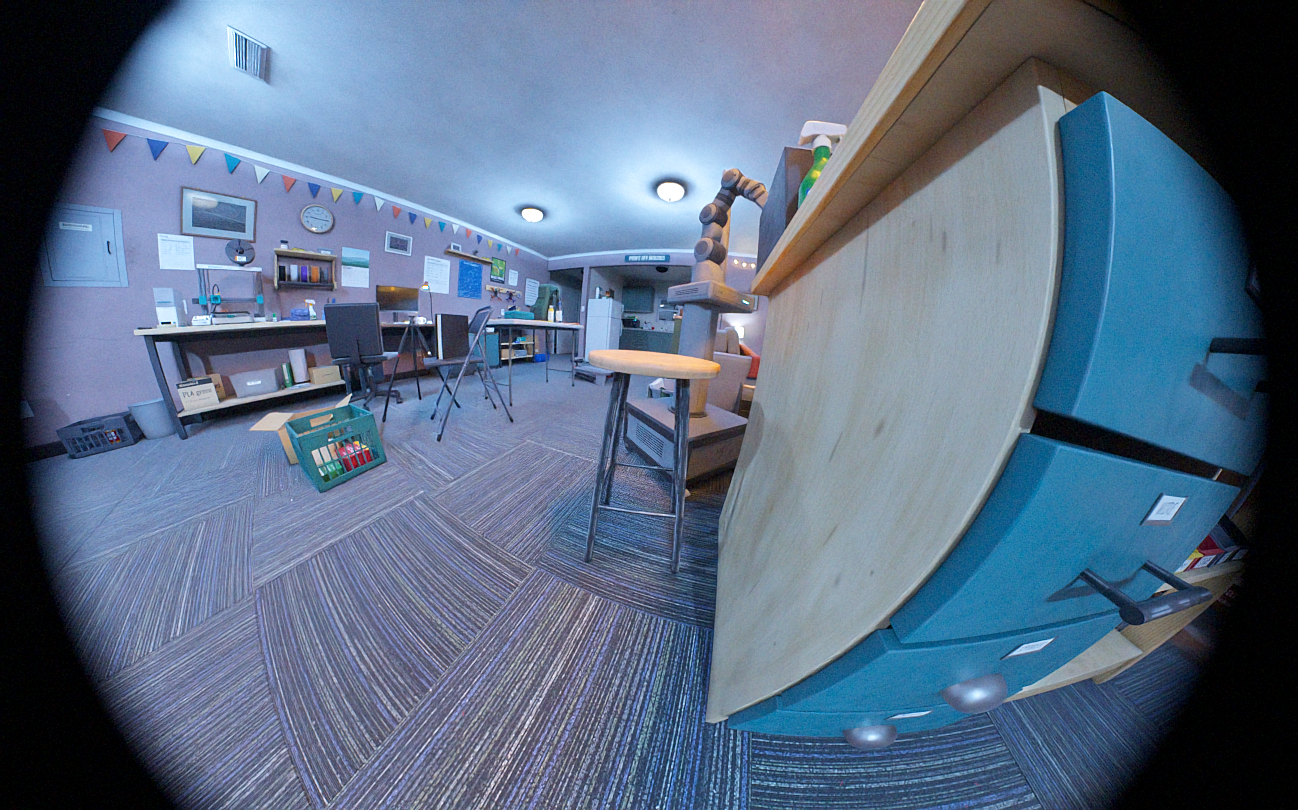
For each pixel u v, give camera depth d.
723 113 0.927
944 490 0.069
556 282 5.470
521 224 2.776
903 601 0.071
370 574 0.317
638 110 0.982
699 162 1.481
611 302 4.360
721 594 0.444
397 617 0.264
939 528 0.066
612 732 0.189
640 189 2.004
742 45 0.457
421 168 1.191
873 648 0.073
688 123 1.065
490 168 1.463
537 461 1.045
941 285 0.078
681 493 0.503
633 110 0.983
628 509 0.528
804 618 0.148
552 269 4.518
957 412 0.070
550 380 2.851
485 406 1.678
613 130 1.177
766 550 0.297
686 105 0.909
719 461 0.978
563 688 0.251
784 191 0.290
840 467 0.179
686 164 1.532
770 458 0.397
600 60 0.607
